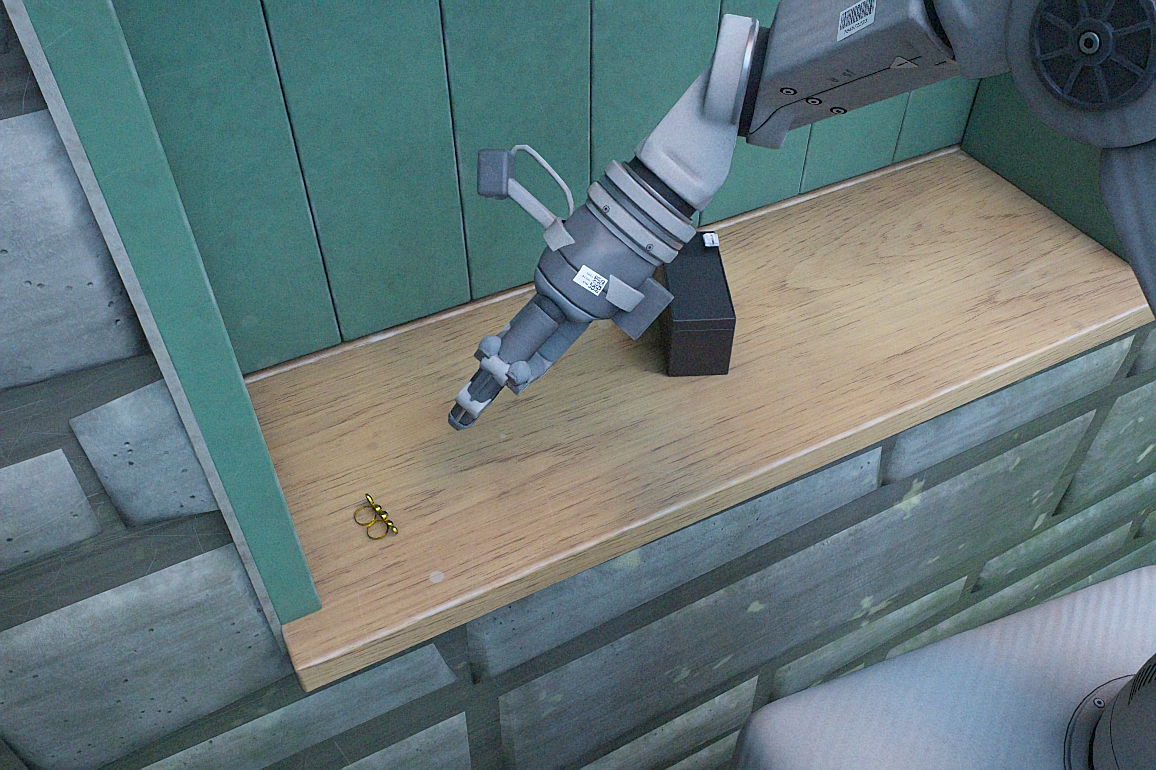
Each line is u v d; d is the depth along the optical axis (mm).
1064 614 529
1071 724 476
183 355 398
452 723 723
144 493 438
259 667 560
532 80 632
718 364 673
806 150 799
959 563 1014
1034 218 811
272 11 528
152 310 379
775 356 695
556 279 508
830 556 845
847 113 790
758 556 791
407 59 582
